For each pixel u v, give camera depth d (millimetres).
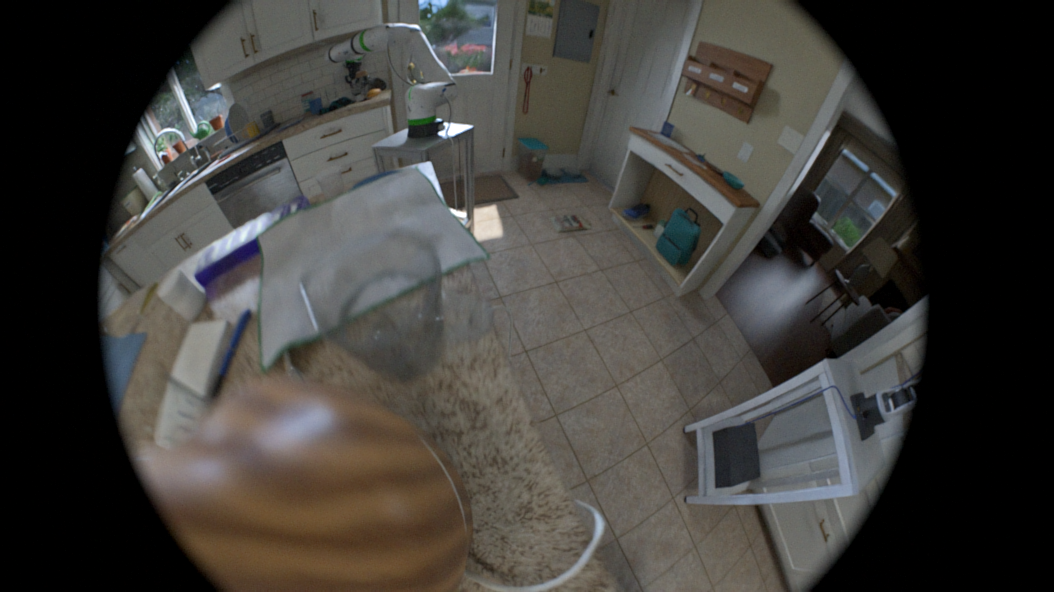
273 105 860
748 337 1331
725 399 1062
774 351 1269
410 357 184
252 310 186
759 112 664
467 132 1044
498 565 101
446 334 199
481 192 1949
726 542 575
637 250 1707
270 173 825
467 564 100
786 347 1297
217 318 171
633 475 857
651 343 1263
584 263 1566
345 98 929
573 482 848
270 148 759
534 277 1462
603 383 1119
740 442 694
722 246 1137
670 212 1578
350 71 877
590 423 1005
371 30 544
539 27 1147
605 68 1499
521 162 2092
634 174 1563
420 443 88
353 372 170
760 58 477
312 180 1047
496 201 1895
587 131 2061
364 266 226
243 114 718
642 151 1261
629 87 1495
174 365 120
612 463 895
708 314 1419
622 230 1829
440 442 150
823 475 310
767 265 1949
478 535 114
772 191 802
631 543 662
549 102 1767
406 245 244
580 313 1342
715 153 1052
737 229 1047
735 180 919
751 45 469
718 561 520
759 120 689
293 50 582
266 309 188
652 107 1406
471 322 207
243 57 409
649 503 771
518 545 111
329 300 203
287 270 222
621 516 746
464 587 89
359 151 1074
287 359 155
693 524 675
